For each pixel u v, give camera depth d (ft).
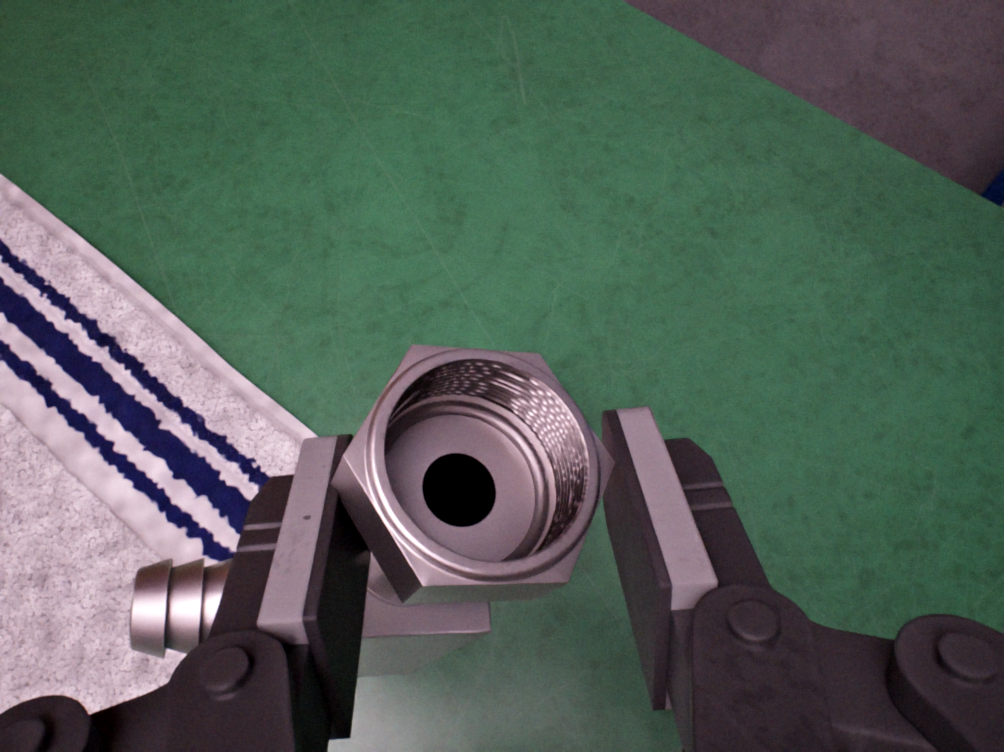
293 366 1.146
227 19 1.426
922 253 1.202
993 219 1.223
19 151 1.314
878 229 1.220
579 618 0.997
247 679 0.264
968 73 2.891
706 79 1.348
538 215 1.243
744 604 0.268
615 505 0.379
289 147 1.307
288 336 1.166
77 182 1.287
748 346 1.145
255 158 1.299
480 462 0.386
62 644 0.984
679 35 1.389
